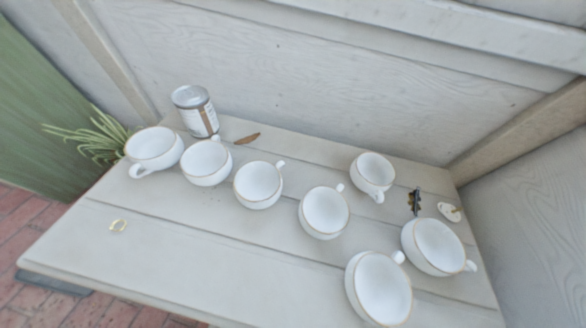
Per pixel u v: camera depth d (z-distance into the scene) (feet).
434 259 1.100
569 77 1.039
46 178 2.318
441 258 1.095
